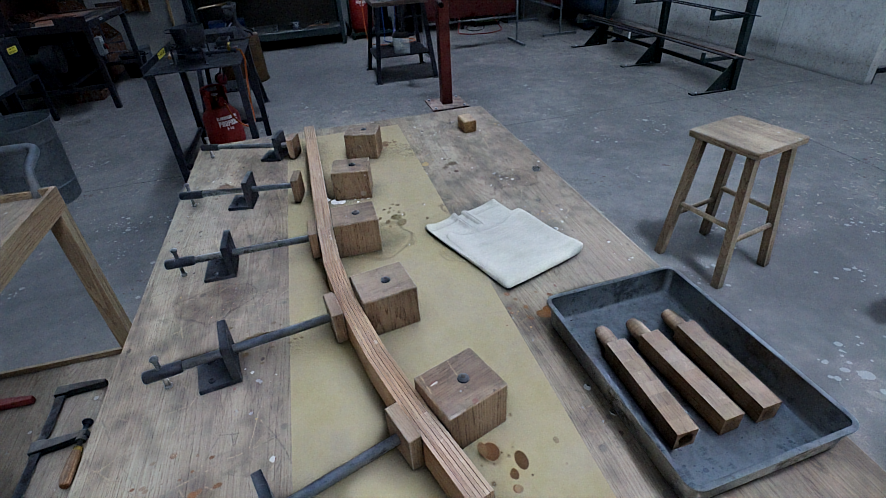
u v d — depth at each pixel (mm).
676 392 656
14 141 2687
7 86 3852
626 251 936
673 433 575
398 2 4549
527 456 593
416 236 1023
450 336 772
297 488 575
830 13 4196
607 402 652
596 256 928
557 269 902
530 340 755
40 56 4357
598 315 790
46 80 4498
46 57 4369
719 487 500
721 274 1958
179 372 695
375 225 953
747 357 682
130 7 6364
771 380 649
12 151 1272
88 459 622
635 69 4807
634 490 550
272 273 943
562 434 615
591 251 943
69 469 1197
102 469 609
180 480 591
